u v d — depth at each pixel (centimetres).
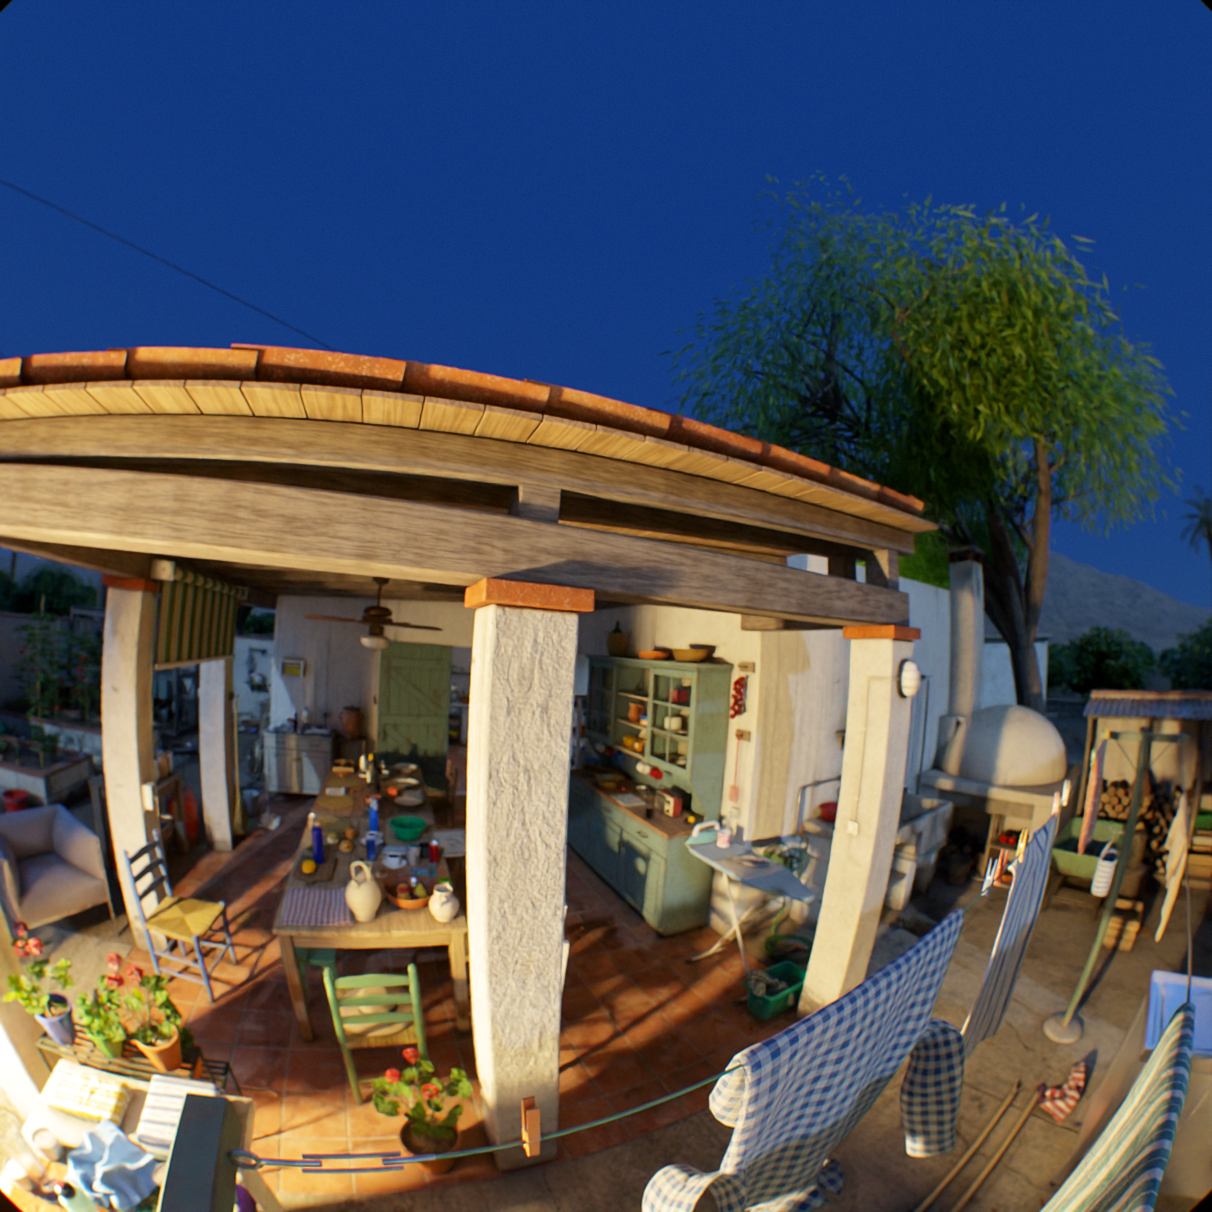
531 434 124.3
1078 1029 103.5
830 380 517.6
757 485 162.8
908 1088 43.1
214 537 87.7
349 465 106.3
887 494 189.8
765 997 191.0
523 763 116.3
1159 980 59.7
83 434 70.6
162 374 75.7
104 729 160.8
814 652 329.0
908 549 215.5
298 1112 95.2
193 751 337.3
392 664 545.7
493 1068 100.9
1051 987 147.1
